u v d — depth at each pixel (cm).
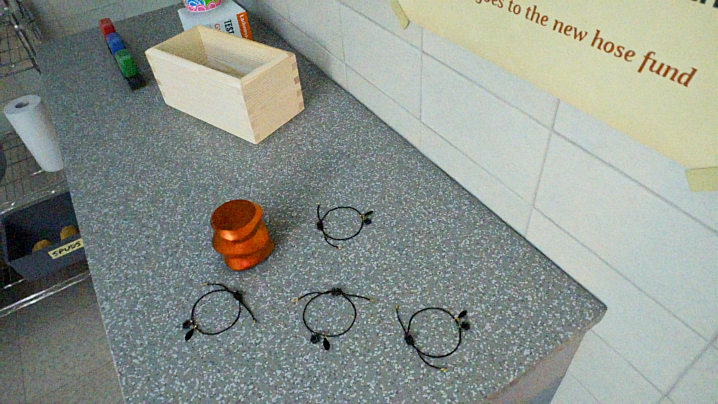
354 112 82.5
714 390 44.8
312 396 47.5
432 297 54.8
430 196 66.5
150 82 95.1
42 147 151.8
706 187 37.0
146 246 63.4
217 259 61.0
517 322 51.8
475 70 55.3
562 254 55.7
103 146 80.5
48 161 155.5
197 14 95.1
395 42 67.3
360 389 47.6
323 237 62.5
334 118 81.6
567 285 54.7
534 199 56.2
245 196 69.1
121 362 51.4
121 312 56.1
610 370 56.9
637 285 47.9
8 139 174.4
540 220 56.6
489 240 60.2
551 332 50.6
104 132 83.5
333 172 71.6
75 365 169.1
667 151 38.7
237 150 77.0
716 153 35.3
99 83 96.3
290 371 49.5
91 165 76.9
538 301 53.4
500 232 61.0
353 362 49.8
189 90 80.2
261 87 73.9
